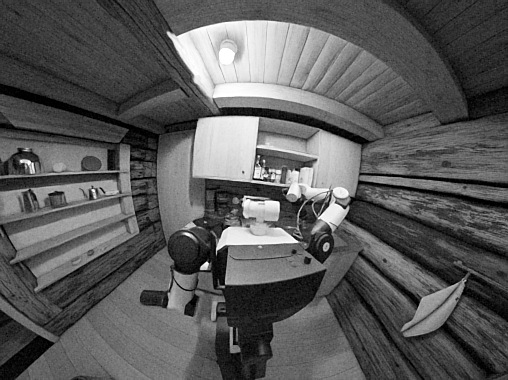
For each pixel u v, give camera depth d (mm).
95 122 303
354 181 791
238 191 1214
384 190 502
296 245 241
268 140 1060
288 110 630
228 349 326
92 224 417
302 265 159
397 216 381
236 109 874
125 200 770
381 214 515
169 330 389
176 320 496
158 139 1139
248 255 194
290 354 321
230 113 956
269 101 566
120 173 678
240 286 115
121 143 615
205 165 876
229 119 777
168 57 185
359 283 512
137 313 387
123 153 668
